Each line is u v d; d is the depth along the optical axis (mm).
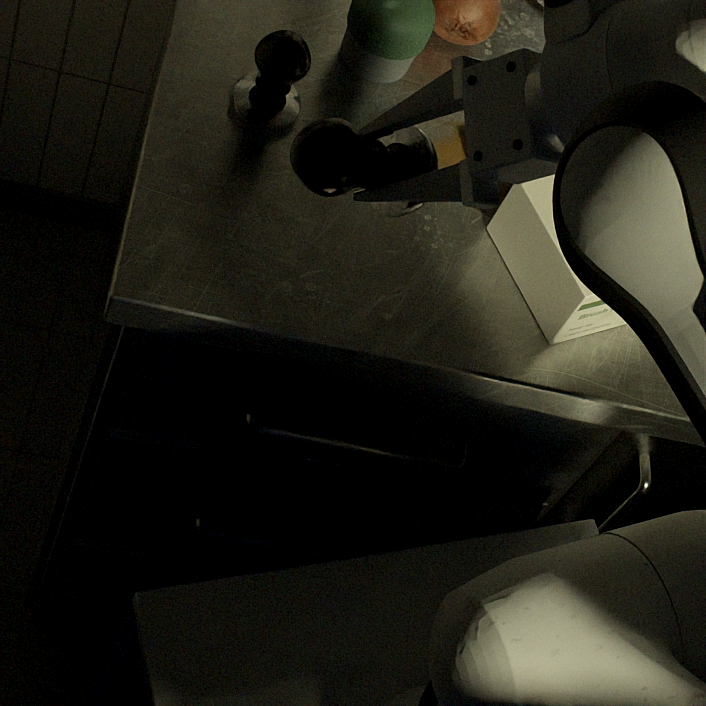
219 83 1280
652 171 594
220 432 1305
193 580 1563
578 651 760
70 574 1560
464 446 1288
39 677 1750
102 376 1271
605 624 770
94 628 1678
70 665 1772
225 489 1393
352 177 860
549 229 1197
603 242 608
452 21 1371
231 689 1072
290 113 1272
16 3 1823
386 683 1117
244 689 1075
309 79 1322
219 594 1115
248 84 1277
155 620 1085
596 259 614
